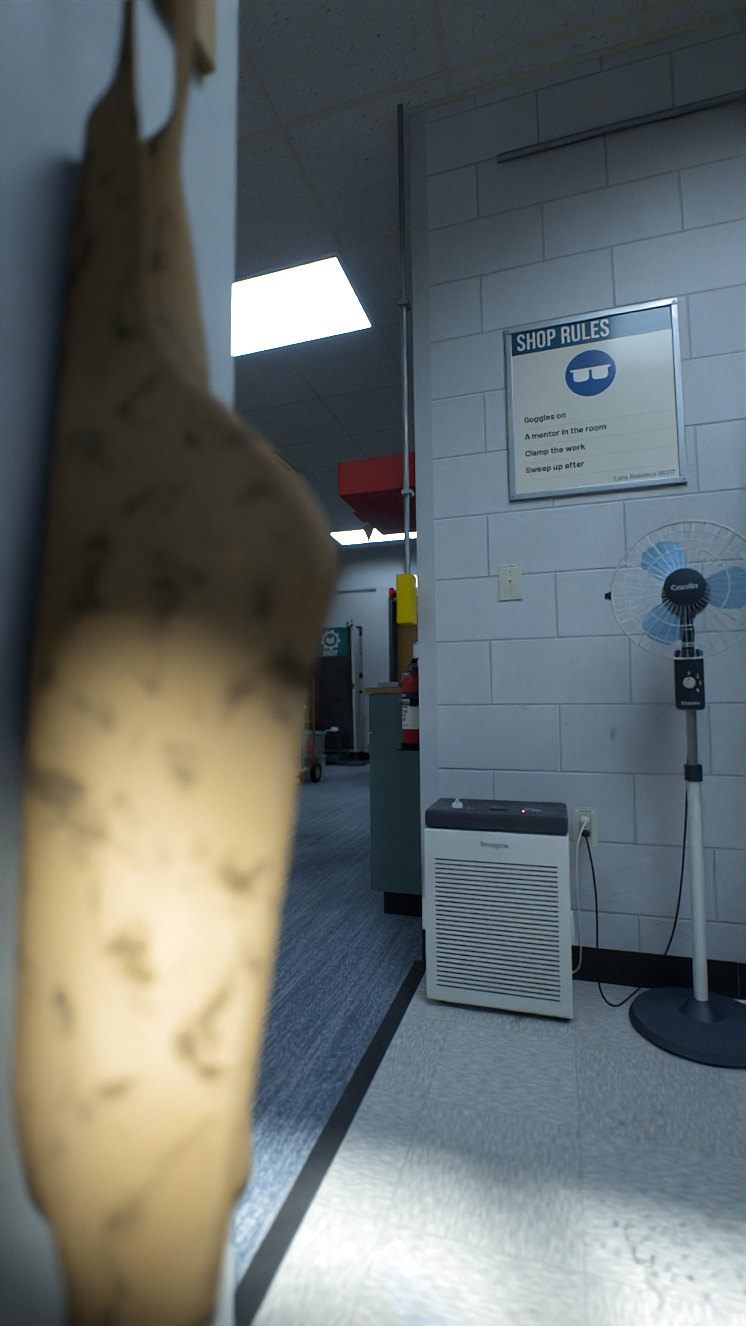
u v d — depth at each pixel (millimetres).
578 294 1812
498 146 1917
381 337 3314
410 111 2009
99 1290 299
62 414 420
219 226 697
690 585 1388
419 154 2002
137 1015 319
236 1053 342
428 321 1958
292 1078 1274
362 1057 1348
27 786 386
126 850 334
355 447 4792
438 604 1895
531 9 1699
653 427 1719
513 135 1903
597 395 1772
